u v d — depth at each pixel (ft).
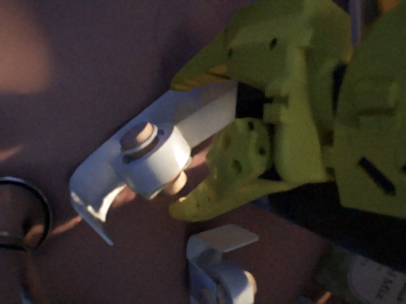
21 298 0.219
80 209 0.423
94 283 0.601
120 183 0.592
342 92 0.269
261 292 0.858
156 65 0.602
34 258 0.533
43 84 0.502
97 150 0.560
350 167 0.306
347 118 0.279
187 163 0.530
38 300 0.236
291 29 0.296
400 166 0.262
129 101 0.586
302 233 0.907
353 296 0.831
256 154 0.329
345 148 0.298
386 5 0.733
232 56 0.354
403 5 0.206
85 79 0.538
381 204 0.298
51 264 0.551
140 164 0.455
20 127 0.493
